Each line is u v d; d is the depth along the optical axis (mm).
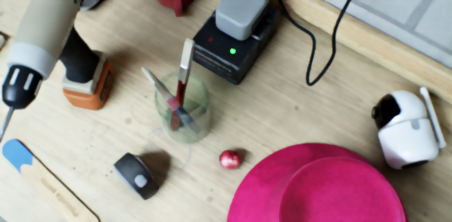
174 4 794
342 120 788
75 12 604
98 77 754
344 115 792
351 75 820
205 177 752
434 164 760
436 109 796
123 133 779
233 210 720
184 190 744
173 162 761
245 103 800
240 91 808
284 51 837
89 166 758
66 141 774
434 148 690
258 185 711
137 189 688
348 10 784
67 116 790
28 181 748
